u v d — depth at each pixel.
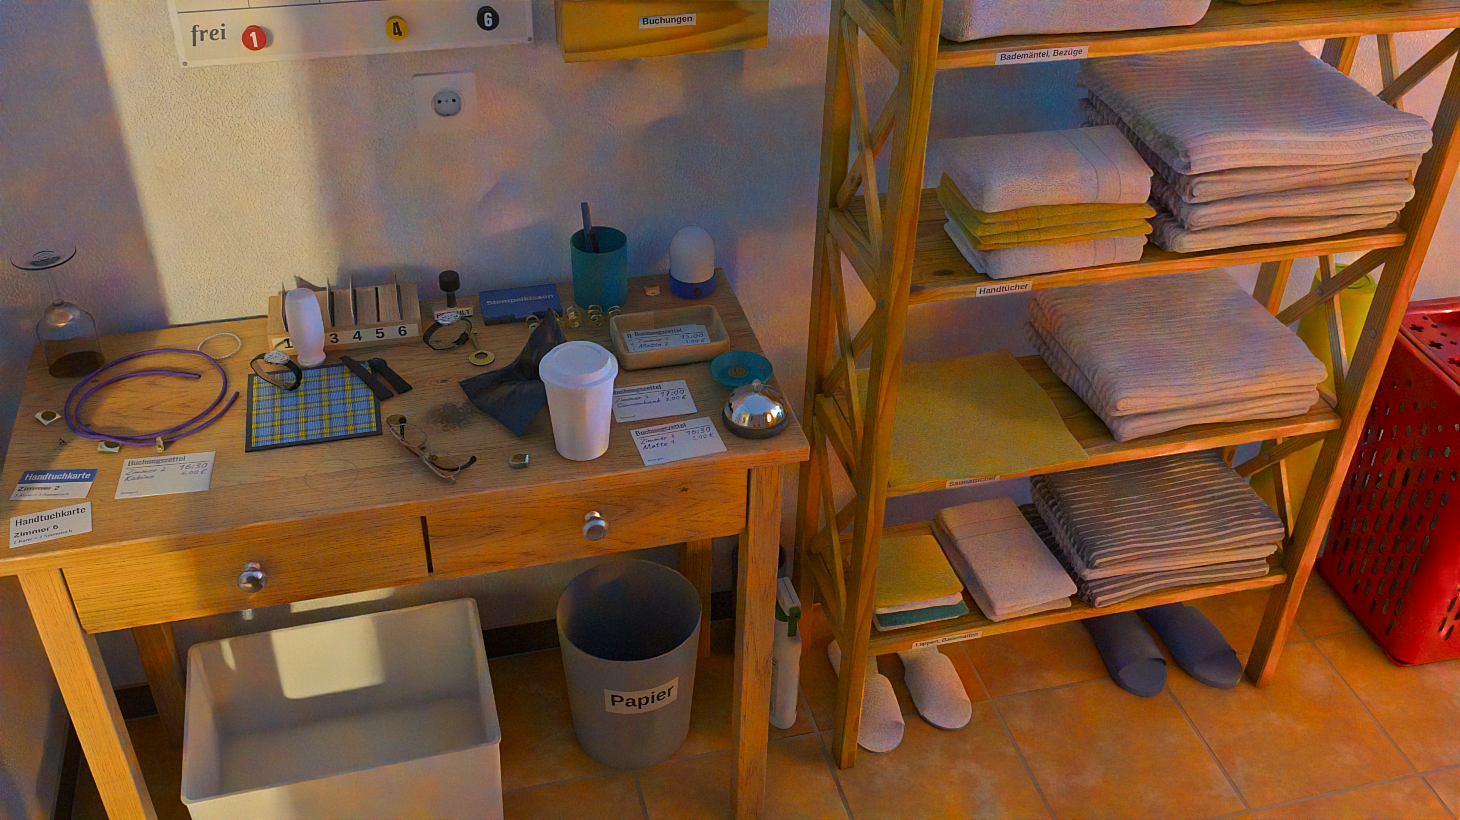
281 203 1.878
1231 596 2.642
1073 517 2.266
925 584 2.162
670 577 2.276
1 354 1.901
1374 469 2.477
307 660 2.261
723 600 2.523
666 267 2.092
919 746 2.328
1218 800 2.254
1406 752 2.345
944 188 1.854
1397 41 2.195
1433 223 1.912
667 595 2.300
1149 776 2.290
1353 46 2.021
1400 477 2.408
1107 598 2.225
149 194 1.825
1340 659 2.516
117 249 1.857
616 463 1.703
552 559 1.790
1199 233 1.834
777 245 2.120
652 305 1.998
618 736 2.215
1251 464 2.383
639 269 2.082
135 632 2.121
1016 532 2.314
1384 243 1.934
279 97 1.794
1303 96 1.917
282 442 1.714
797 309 2.199
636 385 1.837
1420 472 2.354
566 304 1.994
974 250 1.814
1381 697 2.444
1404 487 2.401
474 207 1.954
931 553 2.222
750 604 1.916
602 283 1.947
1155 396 2.010
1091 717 2.389
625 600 2.325
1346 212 1.878
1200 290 2.233
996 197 1.735
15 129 1.733
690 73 1.920
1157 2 1.621
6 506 1.609
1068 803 2.242
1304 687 2.458
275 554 1.660
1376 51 2.196
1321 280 2.155
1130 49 1.647
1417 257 1.942
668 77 1.916
